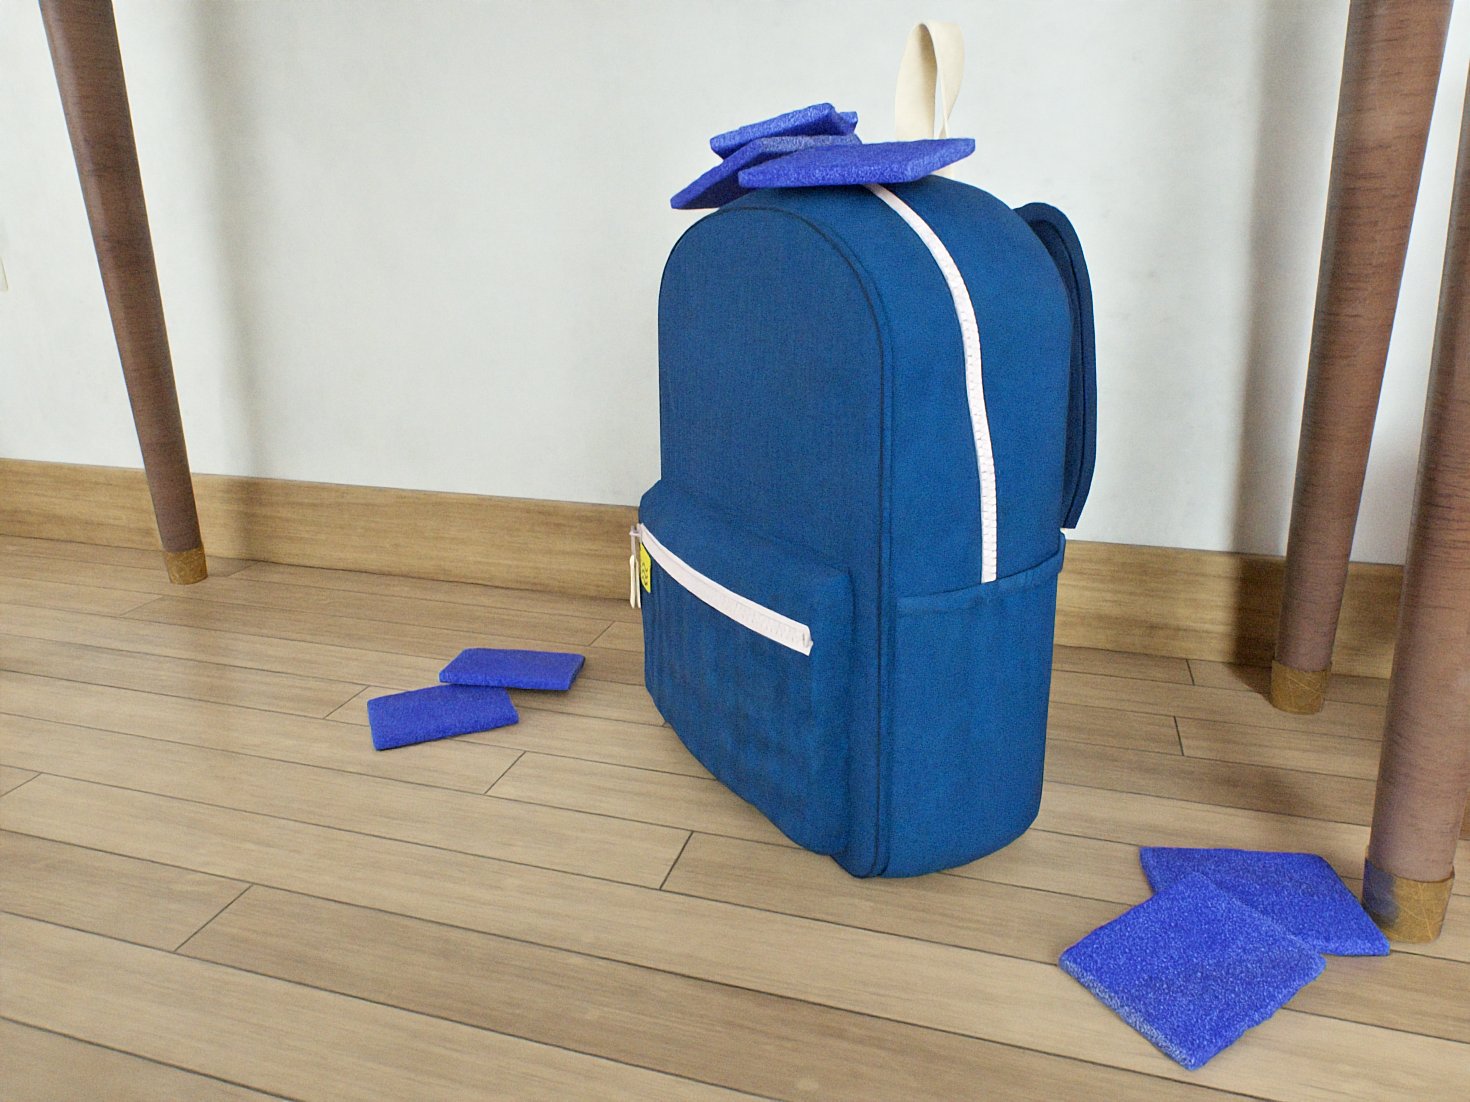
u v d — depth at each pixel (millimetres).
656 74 808
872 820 526
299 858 580
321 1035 455
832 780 530
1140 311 758
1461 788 477
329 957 503
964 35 735
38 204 1026
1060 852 576
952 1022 458
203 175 959
